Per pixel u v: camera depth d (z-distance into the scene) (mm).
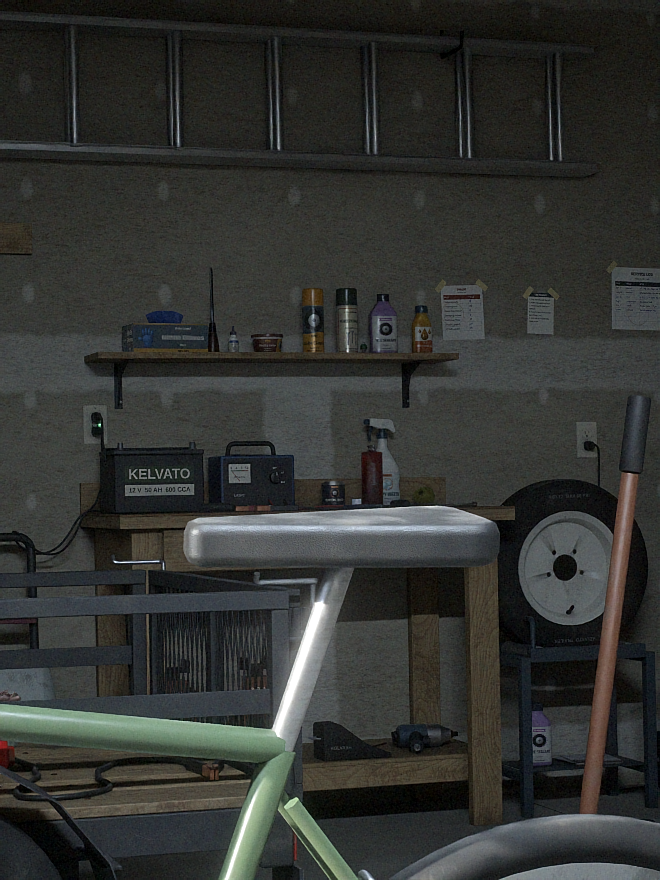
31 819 3101
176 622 4028
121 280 5843
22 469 5735
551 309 6274
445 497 6122
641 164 6390
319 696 5997
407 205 6133
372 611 6058
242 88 5977
